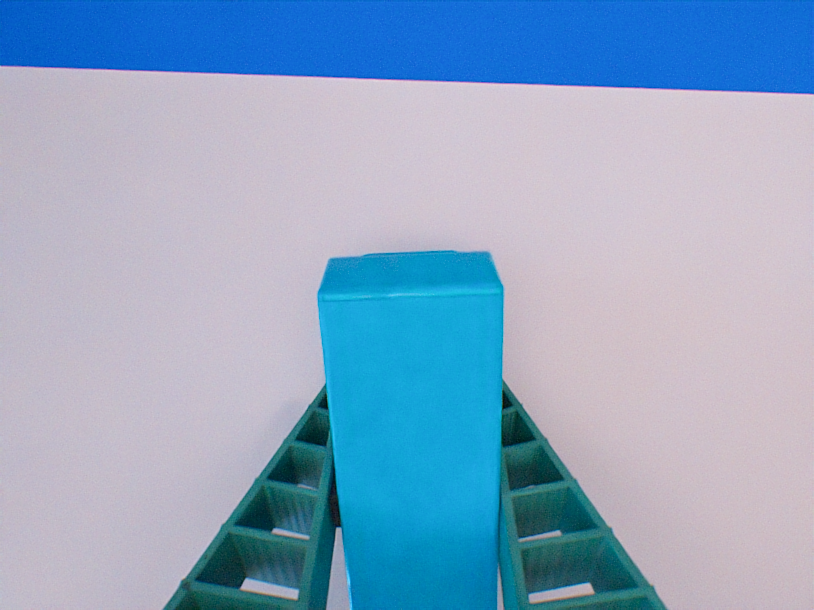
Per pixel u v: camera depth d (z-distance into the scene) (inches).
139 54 4.64
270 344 4.92
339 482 3.43
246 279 4.86
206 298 4.89
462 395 3.20
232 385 4.98
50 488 5.15
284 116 4.68
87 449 5.09
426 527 3.54
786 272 4.72
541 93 4.60
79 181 4.79
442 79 4.60
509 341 4.86
